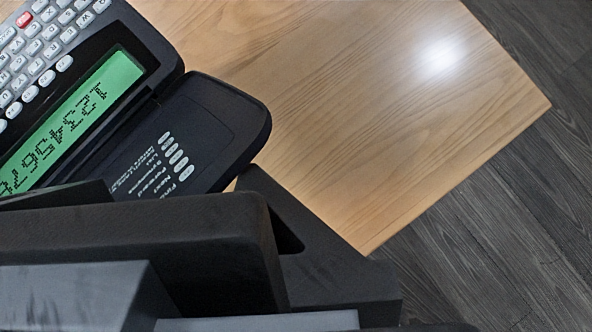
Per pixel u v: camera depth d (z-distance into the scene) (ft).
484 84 1.050
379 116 1.074
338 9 1.123
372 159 1.063
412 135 1.058
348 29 1.112
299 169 1.082
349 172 1.066
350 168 1.067
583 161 3.303
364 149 1.068
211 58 1.150
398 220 1.036
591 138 3.316
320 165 1.077
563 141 3.345
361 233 1.044
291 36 1.129
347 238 1.046
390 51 1.091
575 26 3.445
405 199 1.040
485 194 3.378
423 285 3.352
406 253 3.401
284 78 1.117
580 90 3.375
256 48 1.137
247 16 1.153
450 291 3.319
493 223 3.342
